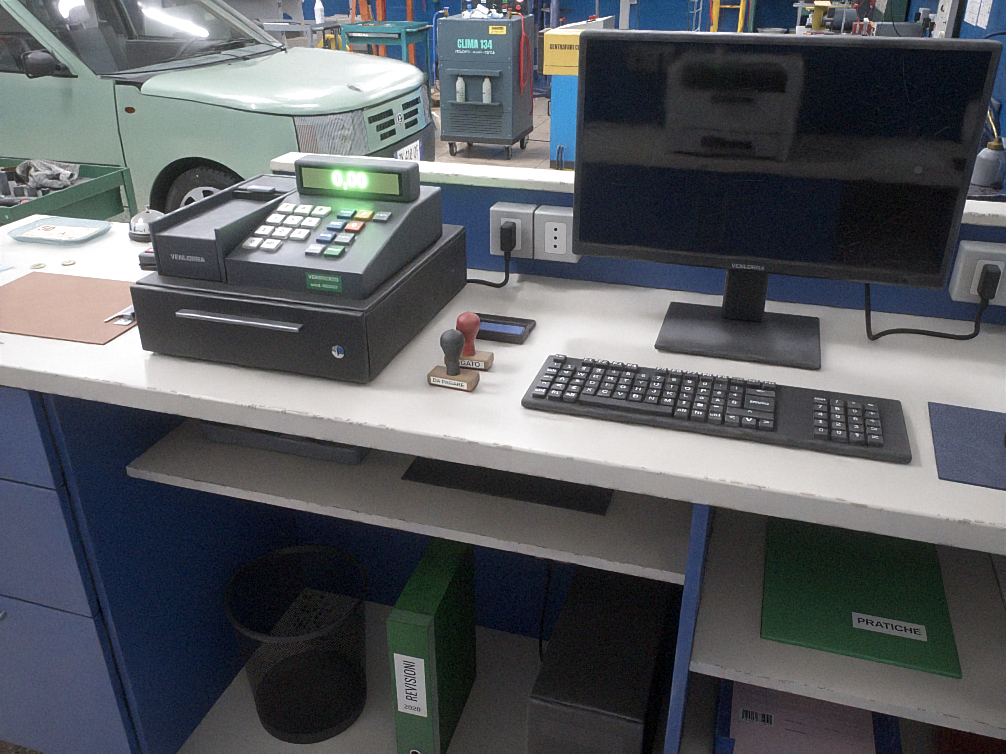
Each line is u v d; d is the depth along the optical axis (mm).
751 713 1341
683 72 1098
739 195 1143
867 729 1312
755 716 1336
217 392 1091
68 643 1419
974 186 2333
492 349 1203
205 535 1603
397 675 1461
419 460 1373
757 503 907
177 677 1577
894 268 1124
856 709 1347
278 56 4533
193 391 1093
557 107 6012
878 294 1308
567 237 1371
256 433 1387
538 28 8590
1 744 1755
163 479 1350
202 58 4517
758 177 1126
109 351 1201
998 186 2323
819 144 1086
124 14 5342
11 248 1611
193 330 1140
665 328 1236
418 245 1233
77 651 1421
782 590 1190
